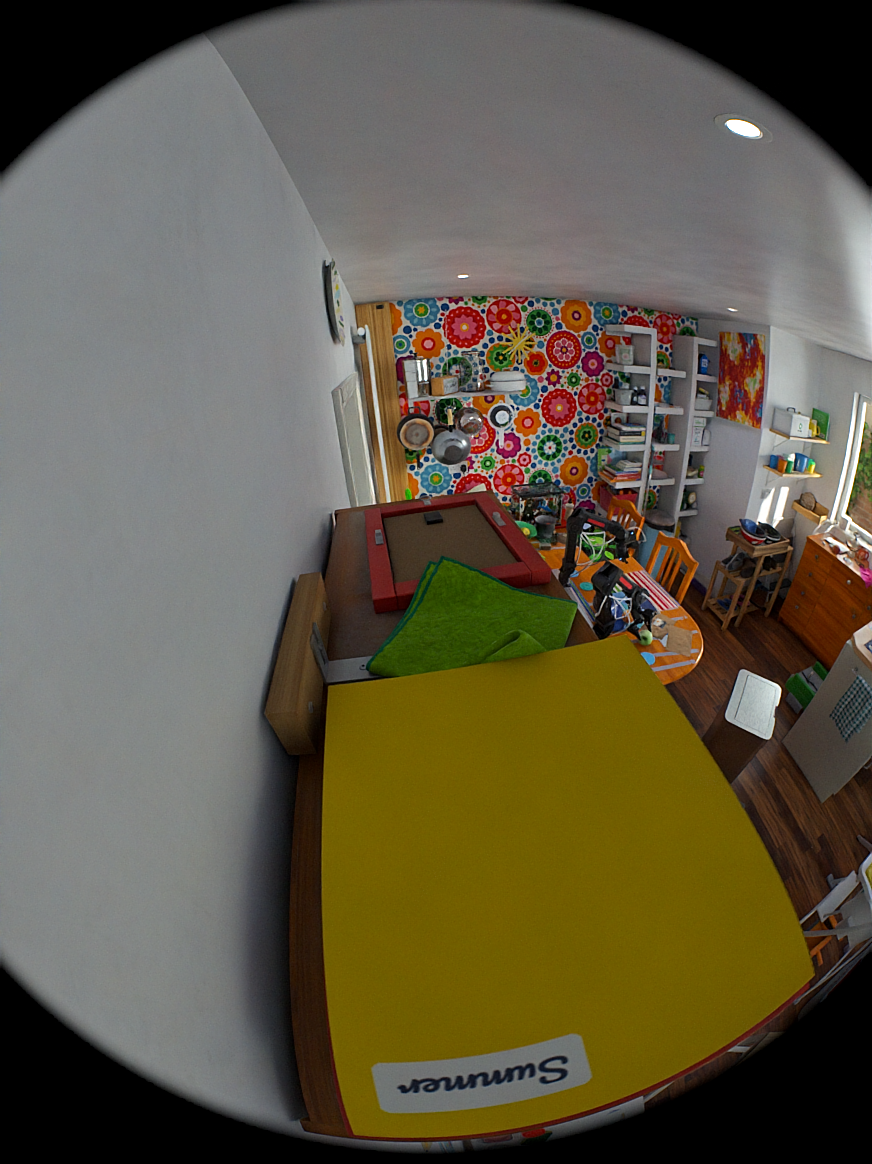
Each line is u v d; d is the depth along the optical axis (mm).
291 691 261
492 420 2612
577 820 187
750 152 166
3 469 66
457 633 372
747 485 2468
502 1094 51
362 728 260
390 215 699
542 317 2454
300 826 224
